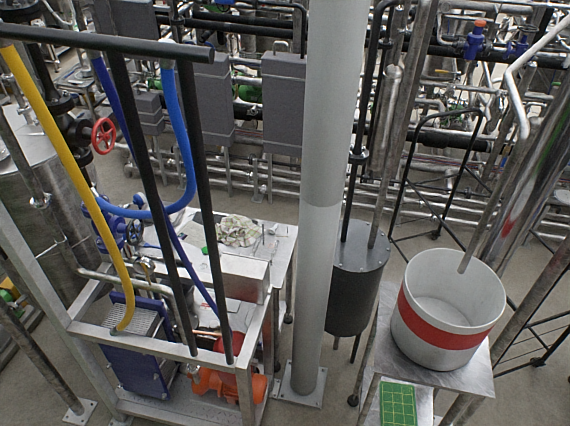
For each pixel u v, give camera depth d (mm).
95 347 2769
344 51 1123
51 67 5745
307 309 1945
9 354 2669
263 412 2498
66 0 5698
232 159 4329
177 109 954
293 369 2417
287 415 2490
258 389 2138
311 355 2235
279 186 4034
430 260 1574
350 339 2866
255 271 1763
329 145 1325
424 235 3611
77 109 4960
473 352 1455
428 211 3836
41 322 2892
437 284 1668
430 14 2654
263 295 1811
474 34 2690
